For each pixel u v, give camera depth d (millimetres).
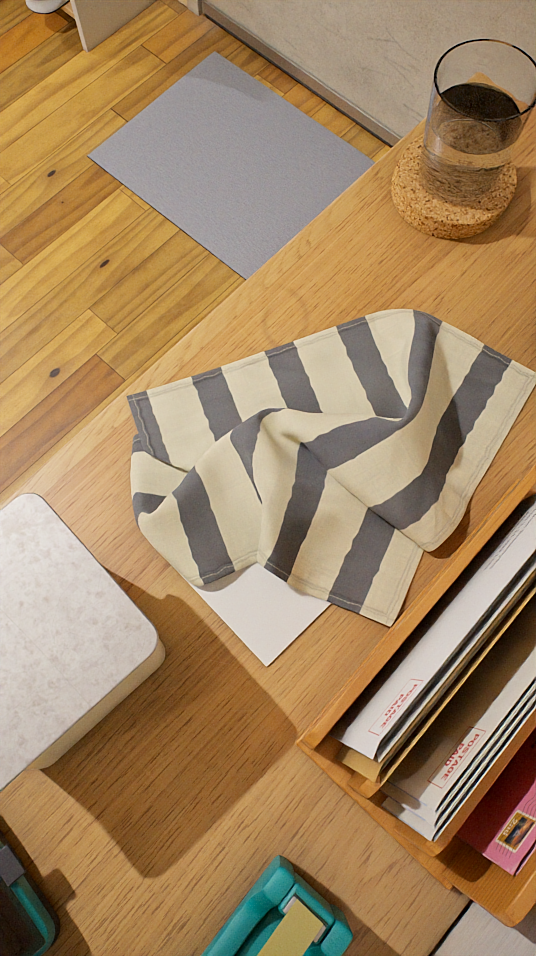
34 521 441
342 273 630
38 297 1626
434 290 623
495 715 406
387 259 634
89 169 1739
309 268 632
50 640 418
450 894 475
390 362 599
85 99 1809
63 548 436
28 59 1853
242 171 1726
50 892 478
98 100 1808
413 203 624
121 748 506
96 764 503
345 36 1609
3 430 1522
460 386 592
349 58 1647
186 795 496
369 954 465
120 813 493
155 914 473
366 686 506
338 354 603
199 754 504
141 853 485
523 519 496
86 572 431
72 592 427
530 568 428
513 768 442
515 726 400
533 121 681
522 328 610
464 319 614
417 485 532
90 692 408
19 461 1499
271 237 1664
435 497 539
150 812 493
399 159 648
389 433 519
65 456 577
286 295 623
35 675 412
